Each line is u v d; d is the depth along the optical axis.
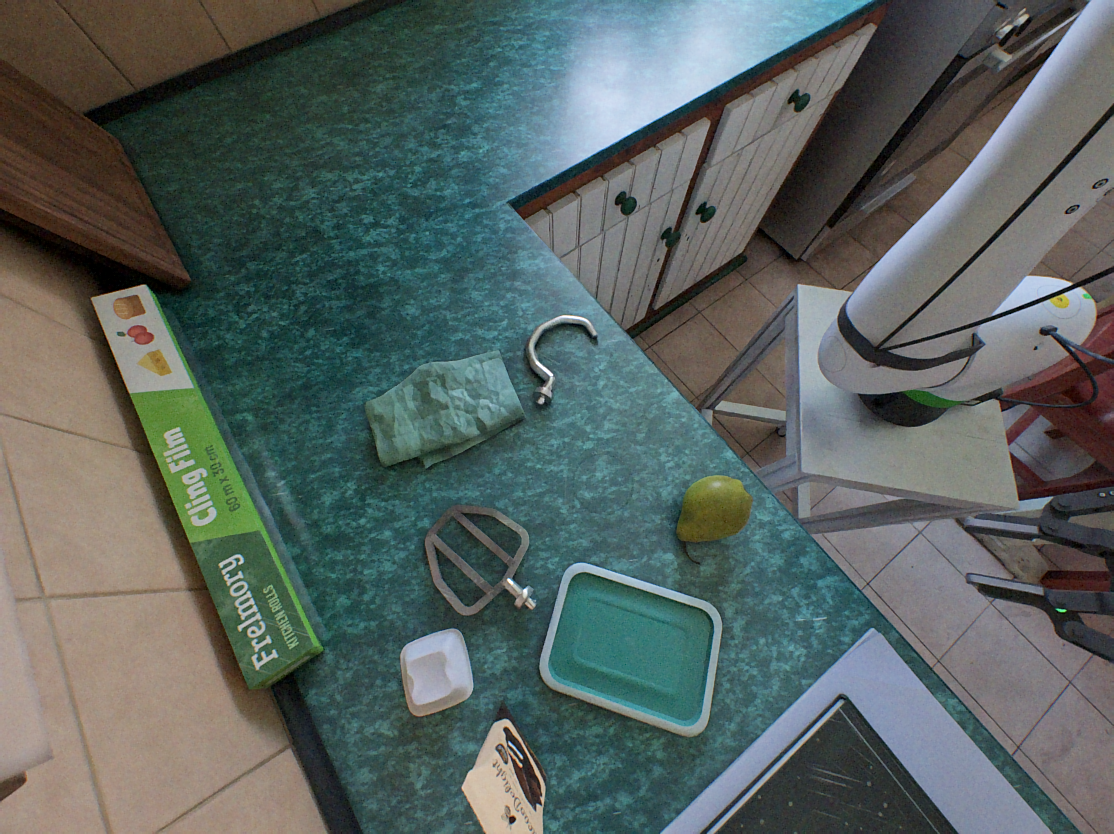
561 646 0.432
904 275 0.433
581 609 0.443
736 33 0.795
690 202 1.059
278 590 0.407
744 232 1.428
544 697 0.422
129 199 0.599
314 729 0.412
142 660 0.322
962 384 0.531
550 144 0.695
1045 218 0.343
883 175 1.342
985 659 1.215
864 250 1.731
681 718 0.410
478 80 0.752
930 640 1.233
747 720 0.415
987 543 1.304
